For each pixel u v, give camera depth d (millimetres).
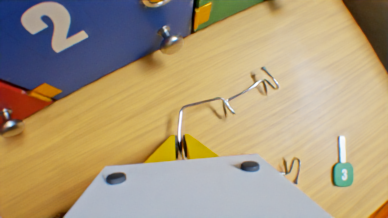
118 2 126
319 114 223
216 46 224
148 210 50
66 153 196
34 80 150
